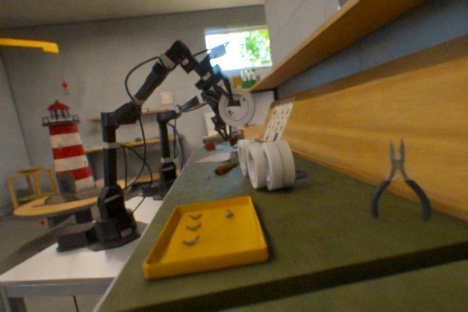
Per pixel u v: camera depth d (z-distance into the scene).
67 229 0.878
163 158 1.316
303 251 0.324
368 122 0.660
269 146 0.580
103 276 0.646
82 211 2.712
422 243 0.305
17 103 4.607
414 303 0.219
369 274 0.289
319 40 0.747
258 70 5.017
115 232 0.833
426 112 0.490
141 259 0.360
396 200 0.442
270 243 0.356
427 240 0.309
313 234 0.364
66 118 2.543
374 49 0.779
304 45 0.790
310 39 0.741
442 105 0.461
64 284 0.669
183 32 4.772
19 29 4.465
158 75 0.712
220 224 0.439
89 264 0.718
